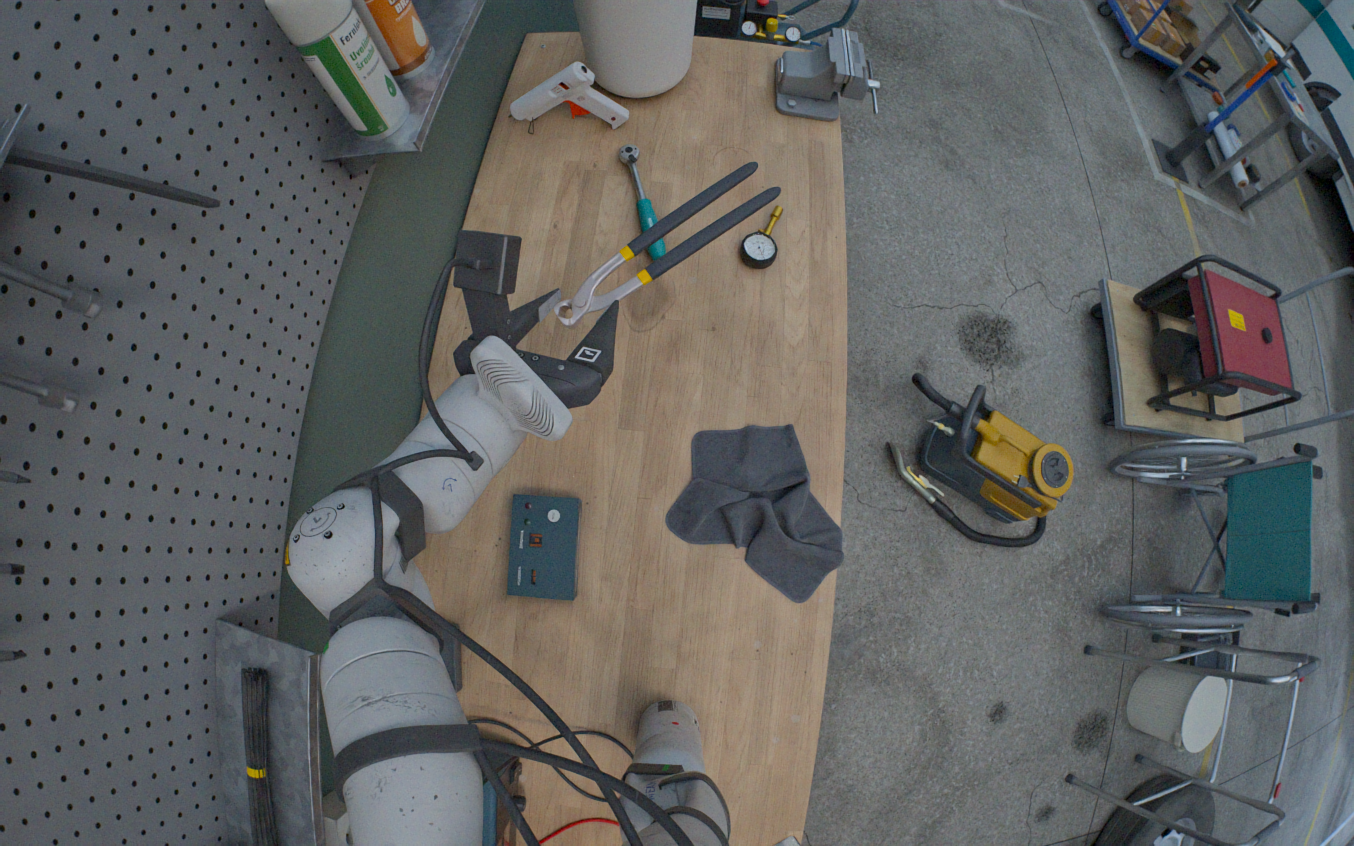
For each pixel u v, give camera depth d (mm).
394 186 667
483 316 380
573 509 776
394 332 739
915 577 1644
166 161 273
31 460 190
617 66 850
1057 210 1931
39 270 181
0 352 159
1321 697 1432
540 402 376
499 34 890
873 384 1768
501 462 396
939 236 1885
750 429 826
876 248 1869
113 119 209
